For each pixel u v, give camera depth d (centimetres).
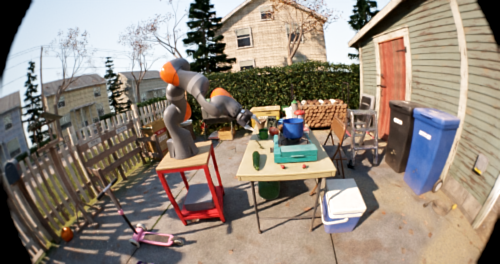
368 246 77.6
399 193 115.3
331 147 159.5
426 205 79.0
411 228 70.9
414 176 107.8
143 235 99.6
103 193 72.7
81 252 53.4
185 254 93.7
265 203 152.4
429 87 108.7
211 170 227.0
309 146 92.3
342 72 334.5
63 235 49.9
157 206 149.6
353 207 89.5
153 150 264.2
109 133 177.4
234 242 108.3
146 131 250.7
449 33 46.2
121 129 203.1
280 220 127.7
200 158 114.9
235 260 91.1
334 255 81.6
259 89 382.3
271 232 115.8
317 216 124.1
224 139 349.3
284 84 358.8
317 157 95.0
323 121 325.7
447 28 45.7
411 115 114.4
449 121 61.8
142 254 84.2
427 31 80.7
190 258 90.5
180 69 79.0
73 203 96.2
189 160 112.9
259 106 397.5
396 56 165.1
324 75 344.4
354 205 90.9
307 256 87.1
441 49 69.0
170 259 86.4
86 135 140.2
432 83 101.3
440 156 76.3
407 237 65.7
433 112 81.0
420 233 60.5
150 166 248.7
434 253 34.5
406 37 124.9
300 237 105.9
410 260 45.8
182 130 115.2
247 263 88.2
